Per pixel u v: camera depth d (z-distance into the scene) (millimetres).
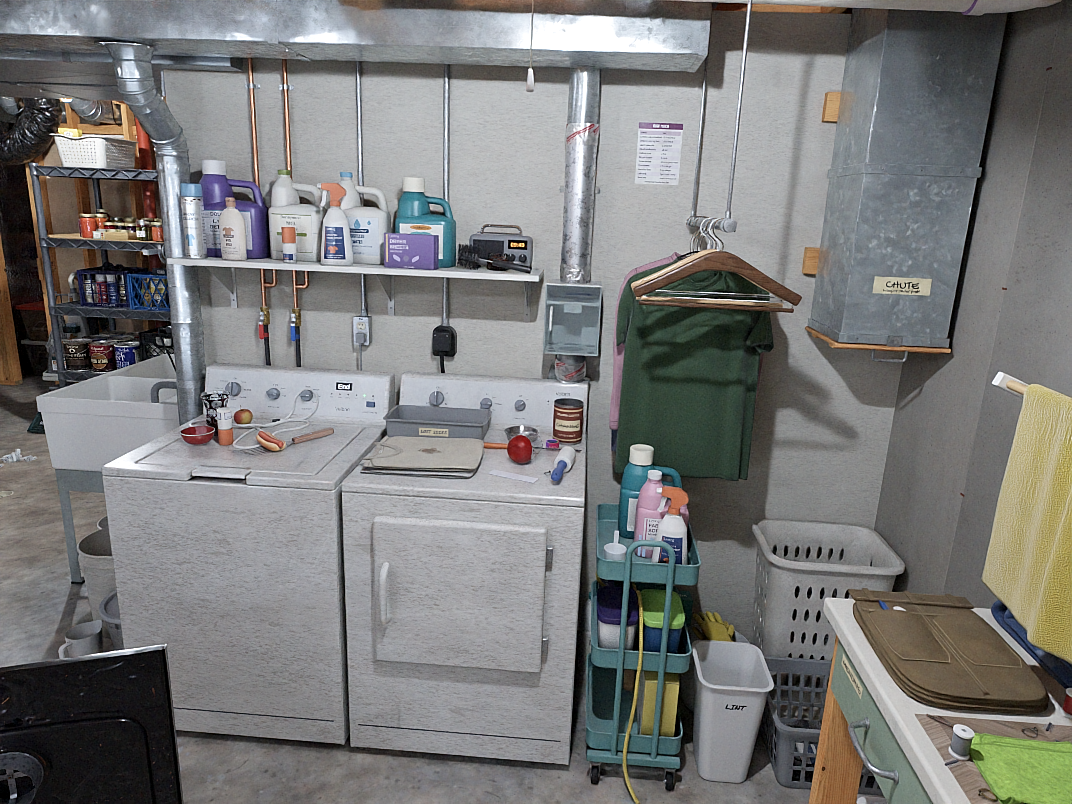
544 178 2485
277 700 2198
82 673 1458
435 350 2615
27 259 6534
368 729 2195
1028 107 1895
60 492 3022
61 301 5222
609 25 1999
